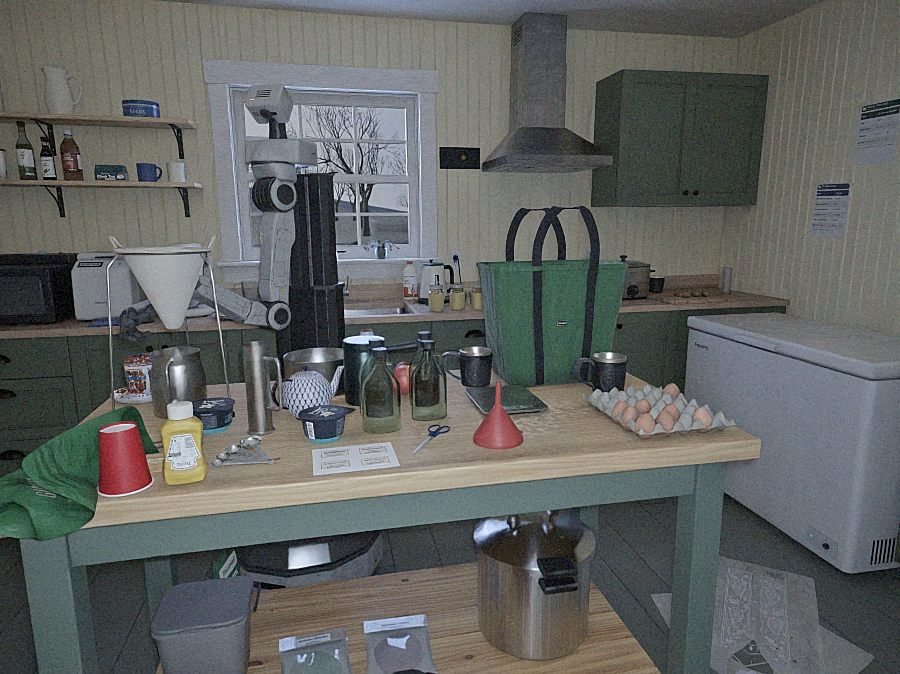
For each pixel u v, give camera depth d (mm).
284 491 1089
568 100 3520
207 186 3194
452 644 1620
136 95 3045
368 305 3333
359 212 3432
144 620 2100
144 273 1368
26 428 2660
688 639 1407
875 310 2858
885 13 2753
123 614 2133
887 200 2775
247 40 3104
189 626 1401
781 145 3379
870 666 1874
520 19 3219
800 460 2459
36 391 2645
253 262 3269
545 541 1556
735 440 1287
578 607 1561
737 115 3419
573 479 1271
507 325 1648
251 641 1640
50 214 3065
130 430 1052
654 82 3270
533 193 3582
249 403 1324
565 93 3272
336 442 1288
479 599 1646
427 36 3286
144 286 1395
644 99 3284
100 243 3139
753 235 3624
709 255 3915
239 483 1092
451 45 3322
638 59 3564
